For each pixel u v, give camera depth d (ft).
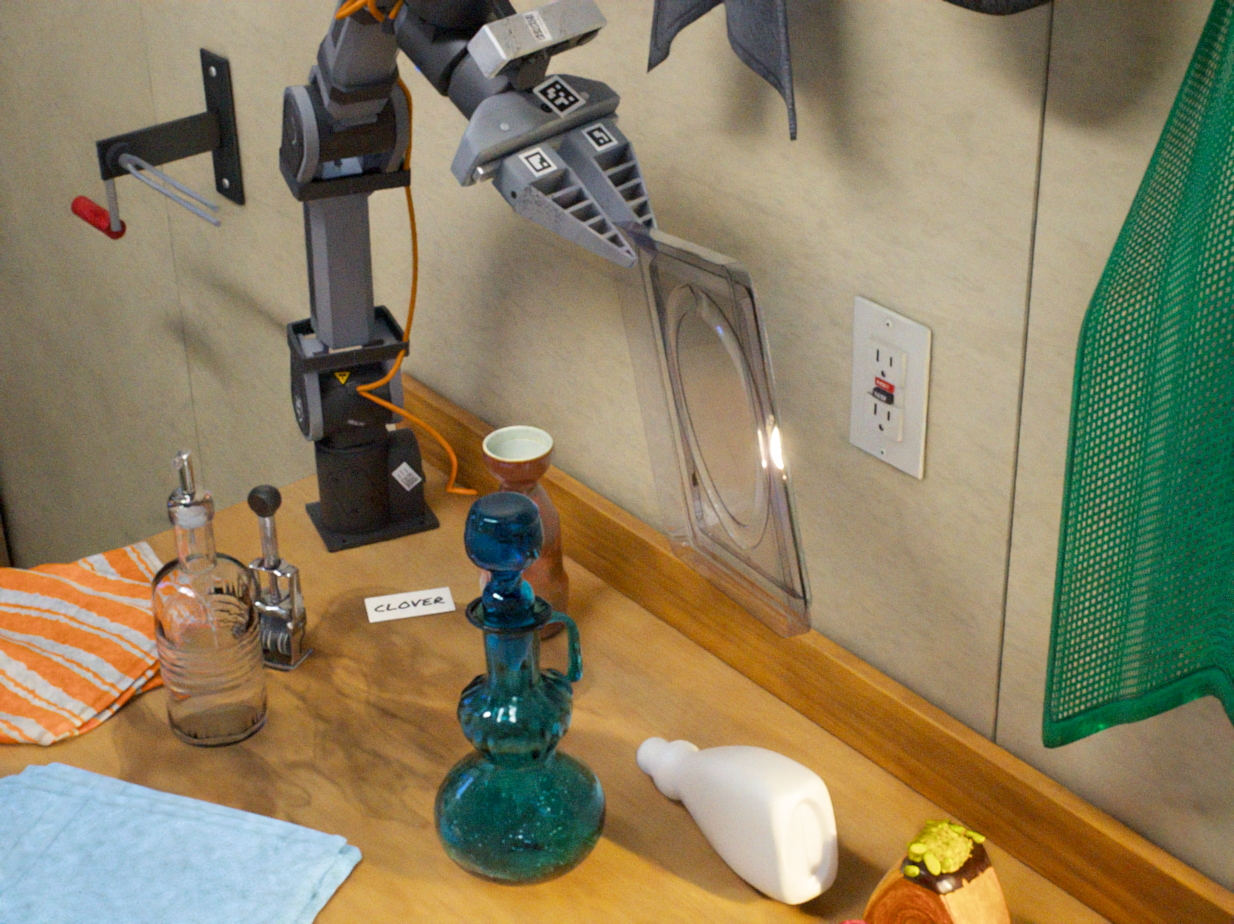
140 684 5.600
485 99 4.425
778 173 4.961
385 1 4.659
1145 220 3.881
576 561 6.111
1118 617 4.294
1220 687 4.114
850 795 5.206
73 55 7.863
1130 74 4.063
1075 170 4.248
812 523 5.289
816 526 5.281
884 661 5.242
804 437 5.204
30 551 10.090
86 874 4.927
